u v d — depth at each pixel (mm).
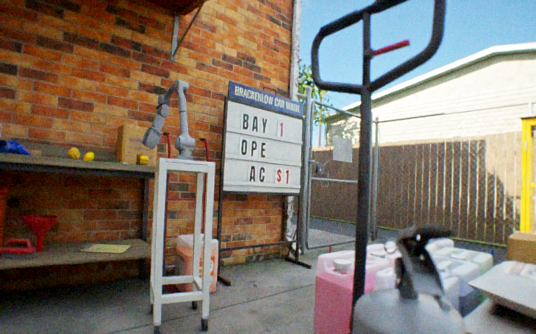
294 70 3367
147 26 2341
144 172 1818
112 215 2174
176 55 2515
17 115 1766
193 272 1823
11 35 1730
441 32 568
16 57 1754
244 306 1937
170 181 2488
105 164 1636
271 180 2868
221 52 2817
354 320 495
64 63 1948
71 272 1976
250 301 2029
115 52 2180
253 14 3071
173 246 2501
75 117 2003
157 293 1445
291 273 2751
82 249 1770
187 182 2592
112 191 2176
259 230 3128
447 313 440
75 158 1634
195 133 2643
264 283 2427
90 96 2068
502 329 749
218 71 2797
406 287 477
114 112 2184
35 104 1835
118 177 2206
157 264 1450
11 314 1460
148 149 2094
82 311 1622
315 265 3076
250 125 2701
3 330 1296
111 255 1724
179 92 1724
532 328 724
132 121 2276
